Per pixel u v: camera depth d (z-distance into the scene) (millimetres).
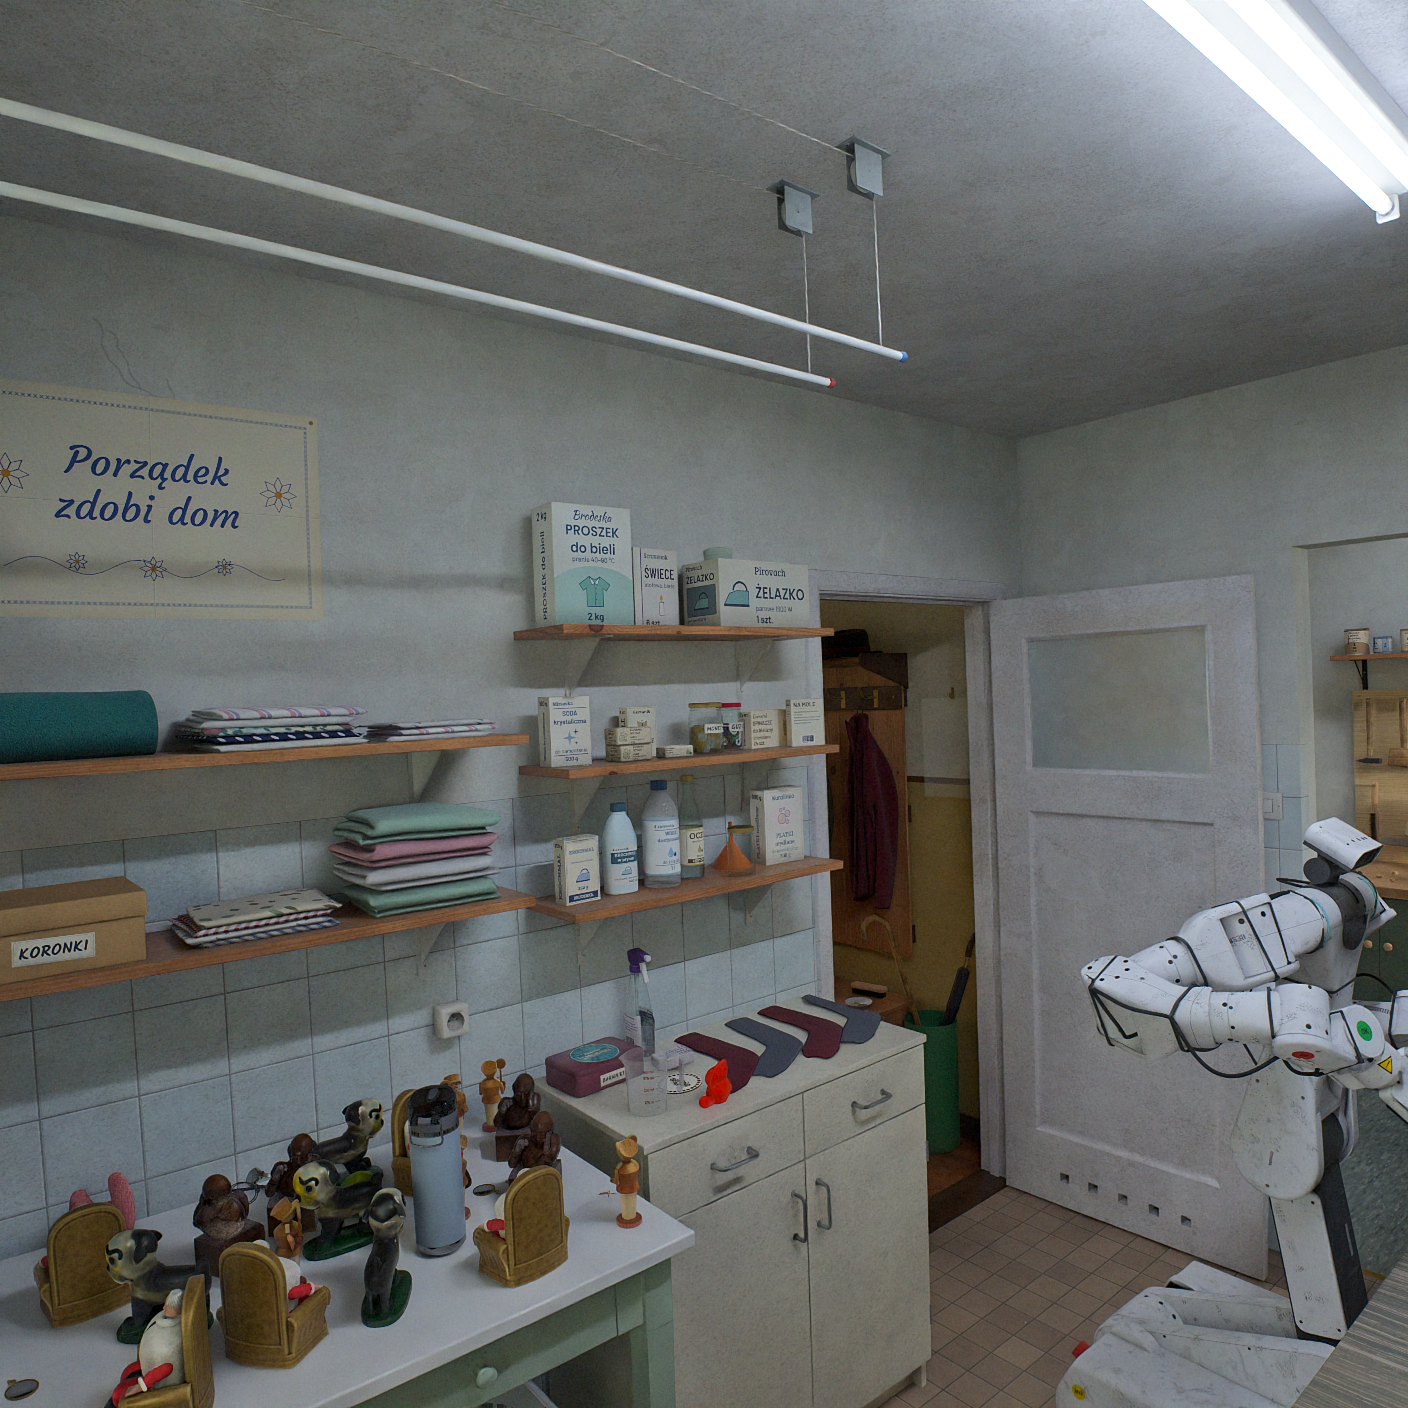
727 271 1962
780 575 2455
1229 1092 2740
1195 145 1526
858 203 1698
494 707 2141
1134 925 2955
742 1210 1965
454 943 2070
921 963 3853
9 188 927
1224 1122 2751
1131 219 1781
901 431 3038
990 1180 3349
